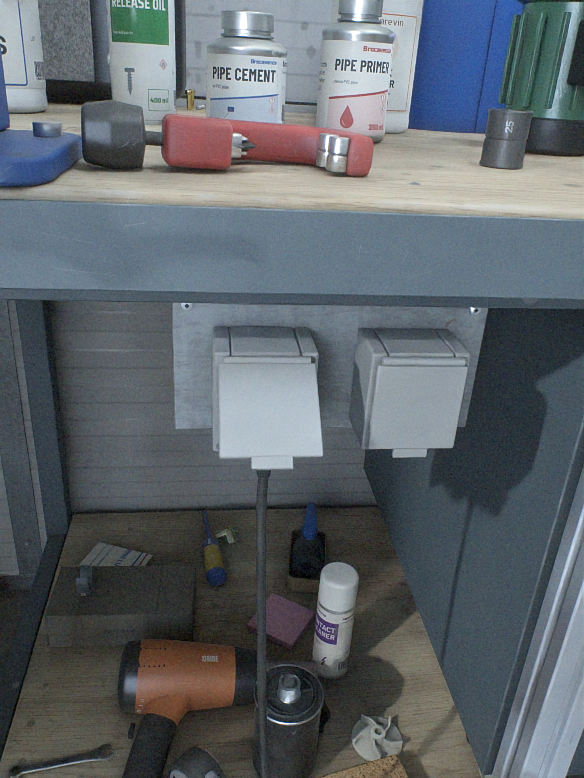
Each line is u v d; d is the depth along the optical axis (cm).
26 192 32.8
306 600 103.9
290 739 72.1
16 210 32.8
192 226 34.2
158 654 82.3
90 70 82.8
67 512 116.5
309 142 44.4
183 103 95.5
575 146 60.5
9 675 90.5
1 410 113.1
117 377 113.2
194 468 123.1
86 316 107.8
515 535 59.7
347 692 89.0
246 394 39.3
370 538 118.6
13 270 34.1
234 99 59.0
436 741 83.2
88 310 107.4
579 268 37.8
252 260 35.4
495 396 63.8
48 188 33.0
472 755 81.8
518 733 55.3
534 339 56.3
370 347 42.7
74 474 120.7
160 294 40.5
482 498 66.9
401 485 94.6
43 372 103.9
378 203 35.1
